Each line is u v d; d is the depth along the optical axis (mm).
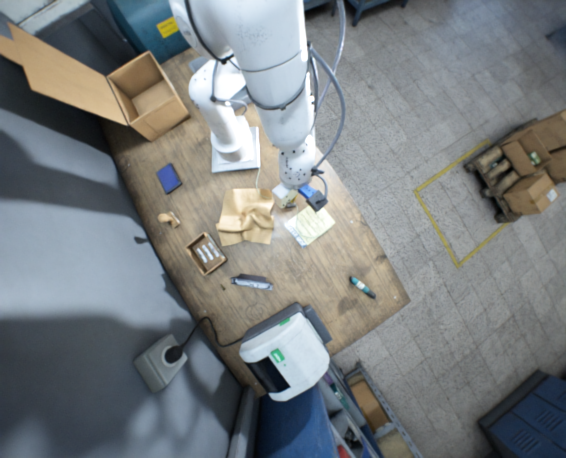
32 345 187
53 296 236
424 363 1353
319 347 421
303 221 554
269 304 539
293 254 550
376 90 1533
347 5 1617
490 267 1412
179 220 557
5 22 382
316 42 1574
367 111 1515
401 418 1316
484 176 1355
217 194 562
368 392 1122
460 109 1527
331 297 540
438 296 1396
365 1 1420
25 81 368
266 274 546
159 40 988
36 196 283
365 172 1471
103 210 431
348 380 1253
